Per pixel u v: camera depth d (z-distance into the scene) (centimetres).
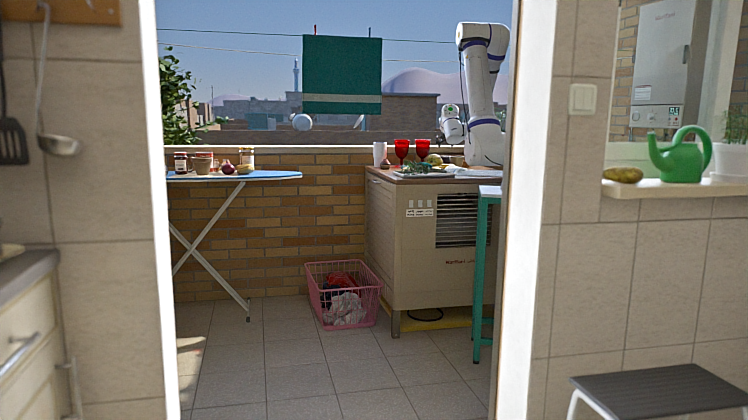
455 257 281.8
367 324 296.8
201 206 323.9
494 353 174.9
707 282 158.7
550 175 139.9
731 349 165.9
